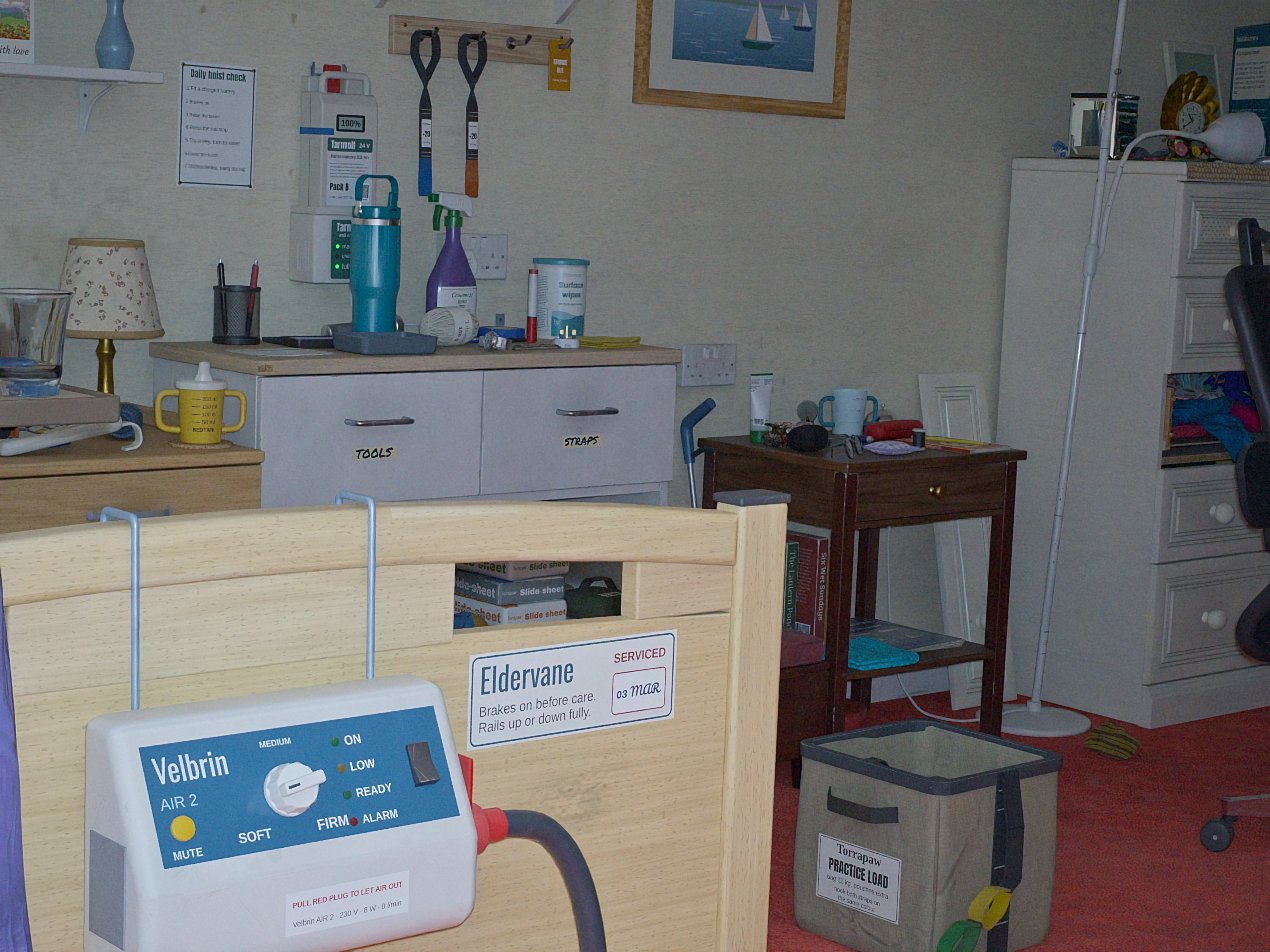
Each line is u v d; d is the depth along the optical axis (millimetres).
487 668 1791
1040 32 5351
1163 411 5043
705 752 1951
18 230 3820
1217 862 4112
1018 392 5341
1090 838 4231
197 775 1552
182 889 1519
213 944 1538
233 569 1627
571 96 4512
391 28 4217
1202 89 5414
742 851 1982
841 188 5008
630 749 1897
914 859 3451
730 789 1966
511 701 1810
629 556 1861
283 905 1570
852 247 5052
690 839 1952
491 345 4036
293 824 1583
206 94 4005
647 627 1892
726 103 4741
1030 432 5320
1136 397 5084
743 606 1947
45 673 1553
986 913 3485
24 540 1528
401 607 1731
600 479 4185
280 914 1569
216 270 4063
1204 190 5005
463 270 4255
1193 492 5125
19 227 3821
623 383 4191
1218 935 3710
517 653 1808
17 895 1520
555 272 4367
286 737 1602
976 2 5203
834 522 4518
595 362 4141
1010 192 5355
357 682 1683
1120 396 5117
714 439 4780
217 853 1542
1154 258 5026
